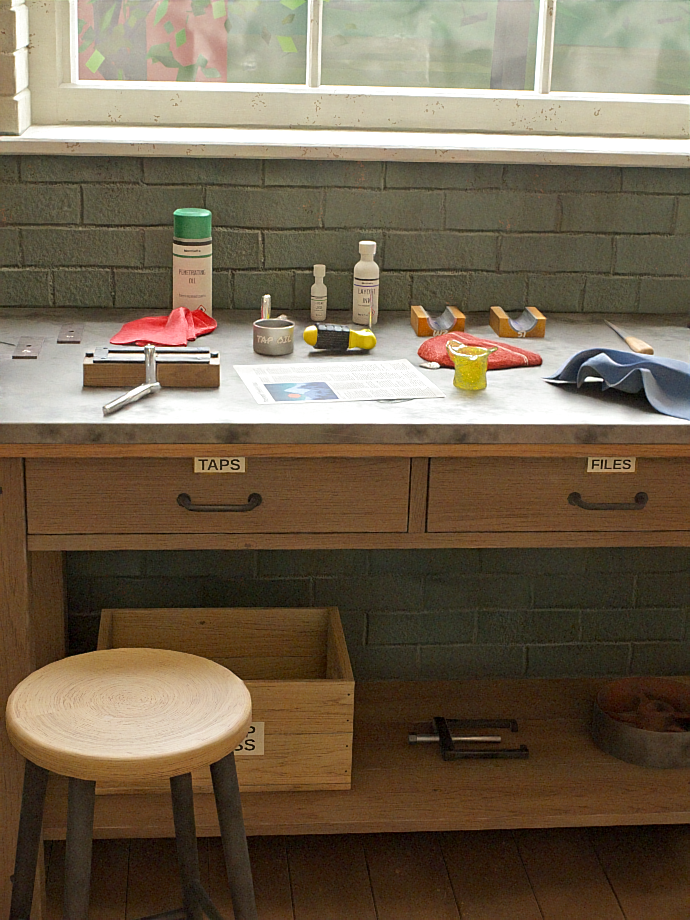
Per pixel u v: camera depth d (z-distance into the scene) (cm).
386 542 219.4
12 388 218.9
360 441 208.8
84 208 266.2
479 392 224.8
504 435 210.6
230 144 262.2
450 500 217.9
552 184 273.0
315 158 264.6
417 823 242.7
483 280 277.4
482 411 215.3
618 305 281.4
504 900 256.3
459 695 284.6
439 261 275.4
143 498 213.3
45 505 212.2
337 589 294.0
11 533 212.3
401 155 265.7
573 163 269.2
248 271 272.6
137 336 249.8
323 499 215.9
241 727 184.8
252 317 266.7
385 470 215.5
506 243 275.6
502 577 296.7
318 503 216.1
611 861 268.5
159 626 269.3
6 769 223.9
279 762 247.8
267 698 243.9
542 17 285.8
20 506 211.2
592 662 304.6
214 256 271.1
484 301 278.6
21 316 262.0
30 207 265.2
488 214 273.6
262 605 293.6
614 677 306.2
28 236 266.7
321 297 263.8
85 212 266.4
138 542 215.7
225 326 259.6
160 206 267.4
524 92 291.5
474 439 210.3
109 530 214.3
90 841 180.2
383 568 293.6
